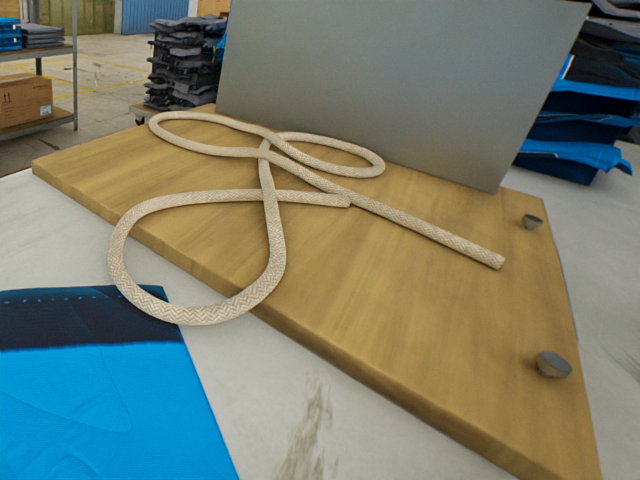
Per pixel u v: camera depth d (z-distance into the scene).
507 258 0.281
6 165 2.009
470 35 0.358
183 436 0.176
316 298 0.243
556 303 0.234
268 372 0.212
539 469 0.146
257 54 0.541
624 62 0.380
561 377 0.176
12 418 0.183
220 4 7.211
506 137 0.359
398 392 0.189
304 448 0.173
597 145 0.422
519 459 0.152
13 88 2.148
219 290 0.269
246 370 0.214
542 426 0.160
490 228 0.321
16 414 0.185
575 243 0.327
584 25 0.397
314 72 0.490
